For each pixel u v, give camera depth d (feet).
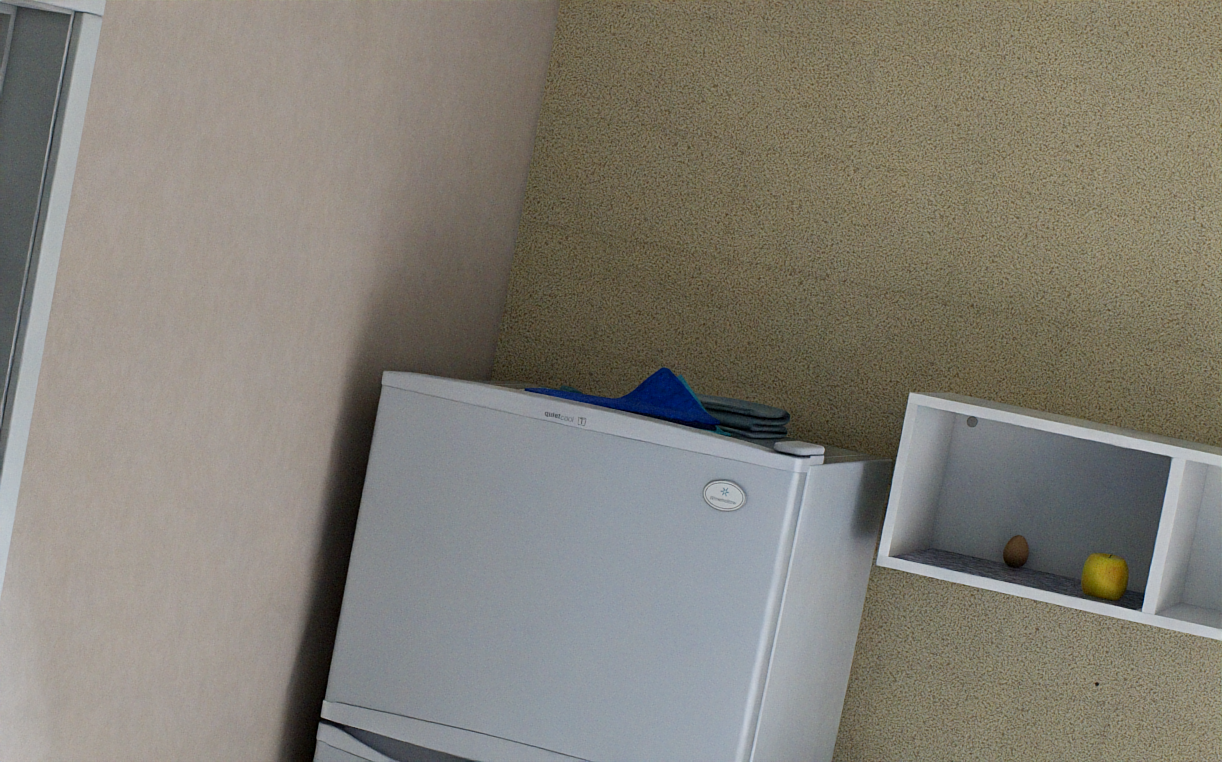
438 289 16.456
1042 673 16.196
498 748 15.011
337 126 14.840
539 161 17.339
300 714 15.864
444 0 15.749
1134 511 15.974
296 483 15.234
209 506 14.361
